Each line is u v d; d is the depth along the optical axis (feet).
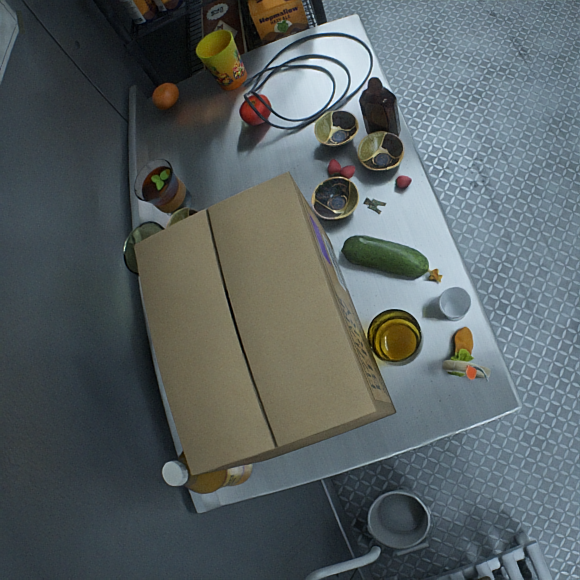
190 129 2.866
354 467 2.339
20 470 1.034
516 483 4.949
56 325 1.545
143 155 2.730
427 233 2.656
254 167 2.774
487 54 6.410
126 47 2.595
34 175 1.564
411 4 6.709
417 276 2.519
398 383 2.448
